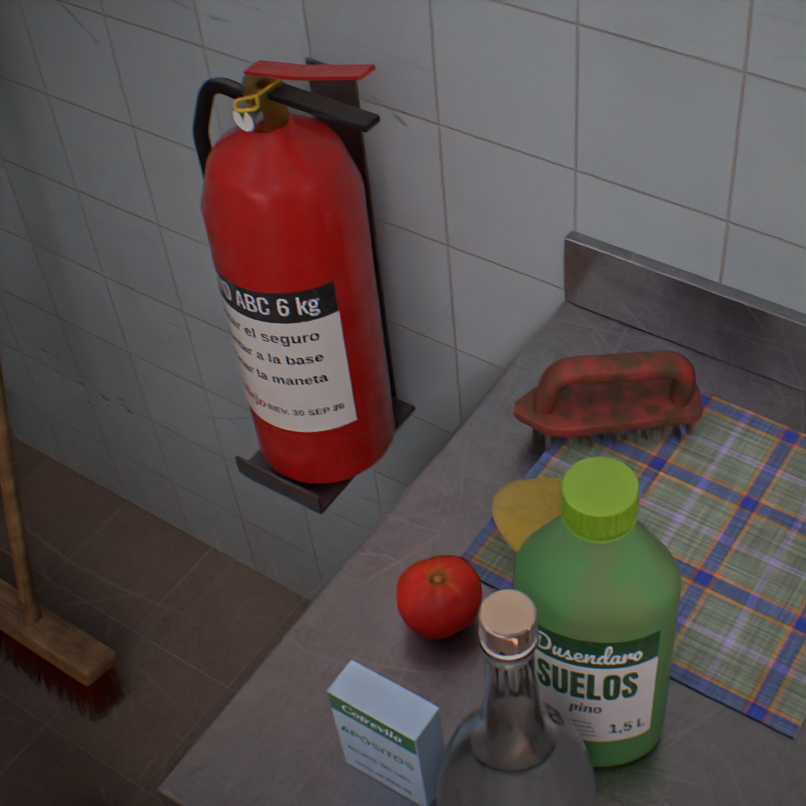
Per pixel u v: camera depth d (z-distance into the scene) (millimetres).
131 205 1538
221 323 1597
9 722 1813
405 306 1368
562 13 1012
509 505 972
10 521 1719
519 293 1255
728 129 998
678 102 1007
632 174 1080
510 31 1052
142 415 1894
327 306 1201
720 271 1096
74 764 1765
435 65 1122
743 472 1039
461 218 1231
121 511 2124
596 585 706
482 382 1380
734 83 968
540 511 969
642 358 1021
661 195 1078
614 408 1044
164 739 1800
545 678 776
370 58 1159
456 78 1118
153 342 1728
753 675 894
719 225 1065
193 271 1555
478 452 1059
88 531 2090
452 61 1108
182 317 1642
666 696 818
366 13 1126
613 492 682
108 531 2091
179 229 1513
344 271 1193
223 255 1165
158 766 1767
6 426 1642
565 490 683
